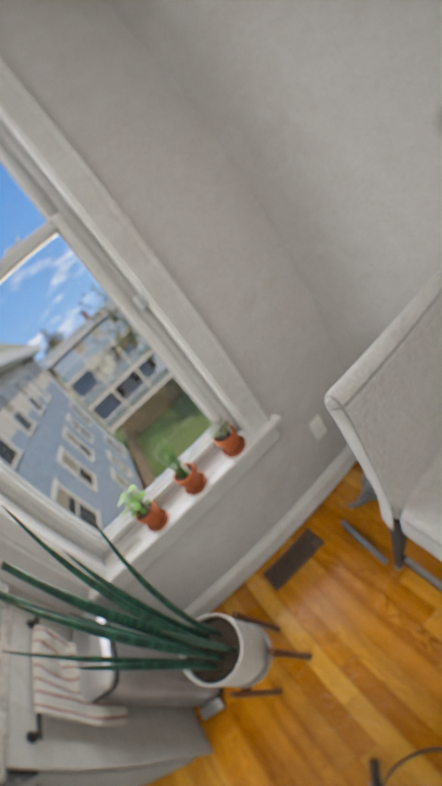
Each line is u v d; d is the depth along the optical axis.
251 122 0.557
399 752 0.434
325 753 0.540
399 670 0.647
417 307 0.464
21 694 0.452
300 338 1.045
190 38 0.385
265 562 1.309
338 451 1.347
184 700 0.766
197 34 0.368
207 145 0.677
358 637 0.821
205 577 1.175
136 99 0.532
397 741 0.465
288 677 0.835
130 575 0.967
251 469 1.109
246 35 0.327
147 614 0.489
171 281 0.750
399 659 0.676
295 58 0.331
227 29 0.329
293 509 1.299
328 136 0.465
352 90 0.332
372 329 0.878
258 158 0.657
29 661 0.571
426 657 0.626
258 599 1.177
